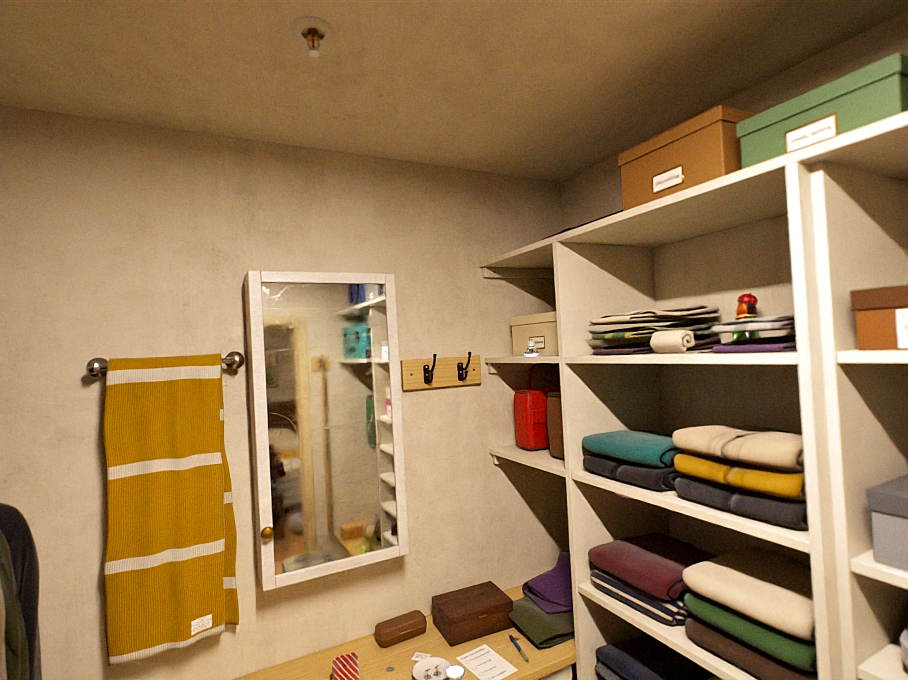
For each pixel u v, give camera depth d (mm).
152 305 1328
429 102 1298
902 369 958
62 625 1214
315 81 1169
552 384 1941
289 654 1453
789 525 909
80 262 1259
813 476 846
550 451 1590
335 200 1570
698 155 1061
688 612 1171
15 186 1205
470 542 1745
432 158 1680
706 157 1044
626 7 967
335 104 1282
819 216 857
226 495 1357
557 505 1929
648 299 1582
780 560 1170
